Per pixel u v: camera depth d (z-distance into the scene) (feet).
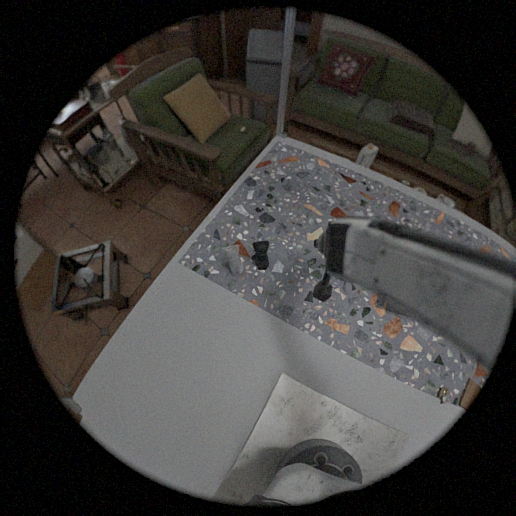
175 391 1.476
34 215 5.498
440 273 0.361
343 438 1.350
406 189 2.448
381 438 1.345
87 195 5.847
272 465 1.266
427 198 2.407
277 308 1.775
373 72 5.871
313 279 1.900
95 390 1.427
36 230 5.270
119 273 4.498
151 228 5.415
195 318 1.716
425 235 0.410
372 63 5.542
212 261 1.937
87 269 4.199
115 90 3.662
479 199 5.529
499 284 0.265
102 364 1.517
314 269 1.942
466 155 5.175
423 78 5.258
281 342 1.663
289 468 0.876
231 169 4.615
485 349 0.273
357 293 1.858
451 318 0.337
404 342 1.683
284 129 7.131
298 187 2.368
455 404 1.451
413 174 6.744
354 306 1.806
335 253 0.659
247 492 1.173
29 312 4.262
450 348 1.662
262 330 1.697
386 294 0.488
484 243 2.165
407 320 1.765
